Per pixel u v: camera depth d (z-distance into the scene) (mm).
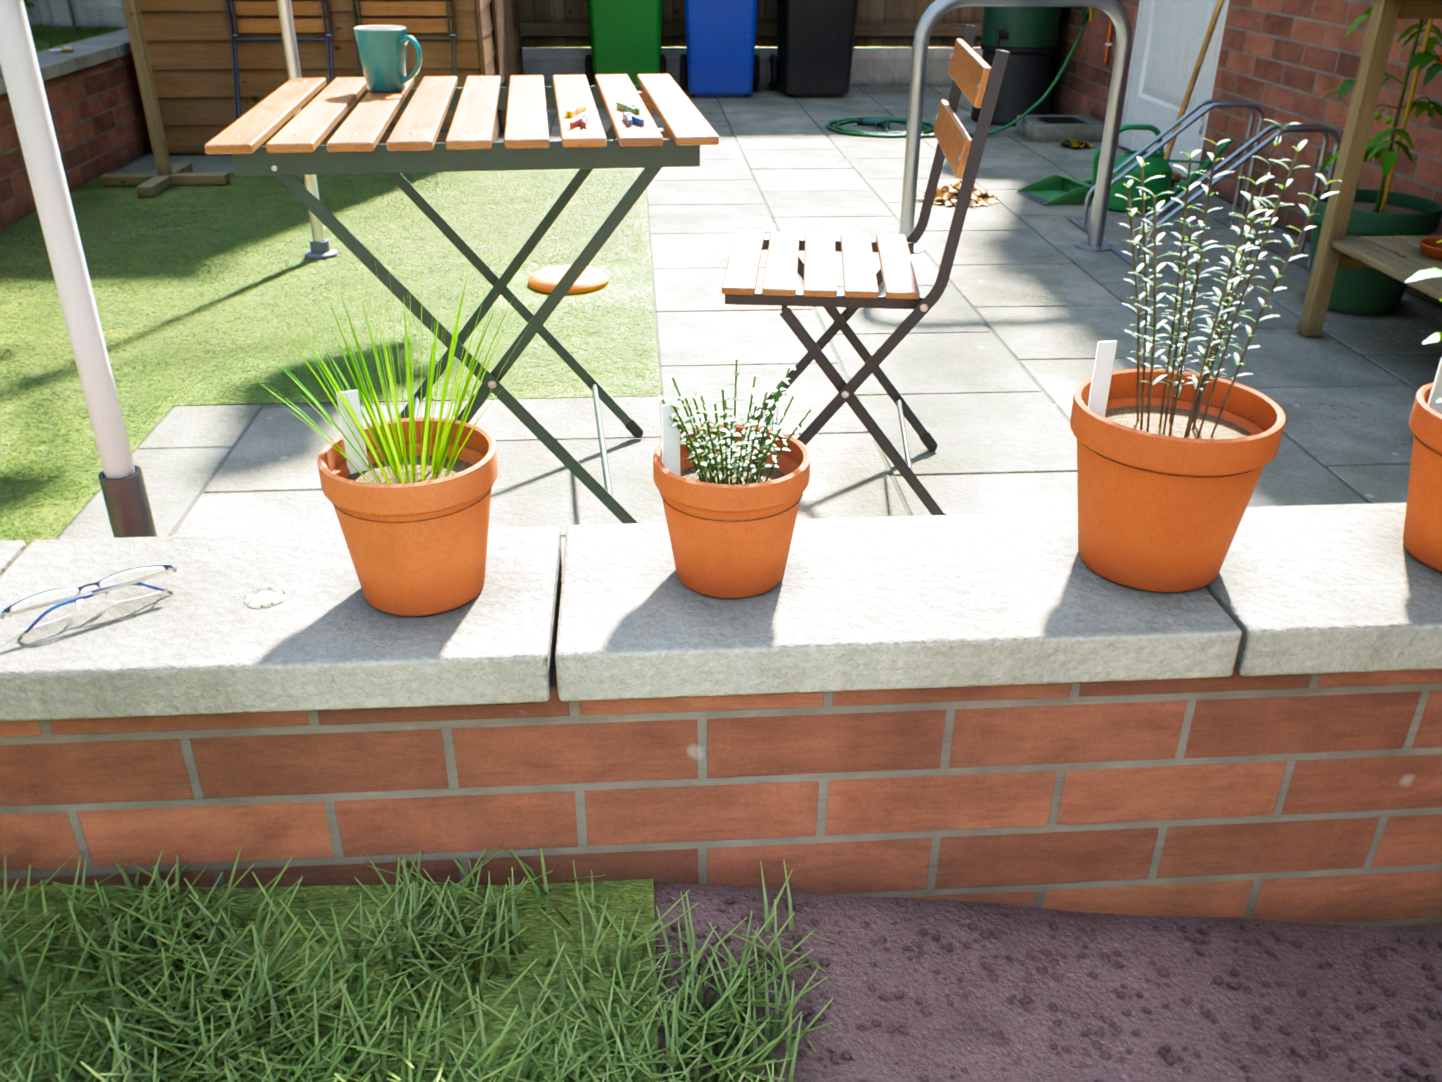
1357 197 3539
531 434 2623
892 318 3368
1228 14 4688
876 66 7538
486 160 1757
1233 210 4339
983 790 1153
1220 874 1227
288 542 1191
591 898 1149
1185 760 1154
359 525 1018
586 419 2700
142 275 3700
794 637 1044
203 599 1094
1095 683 1104
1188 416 1148
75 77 4784
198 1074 923
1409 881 1252
